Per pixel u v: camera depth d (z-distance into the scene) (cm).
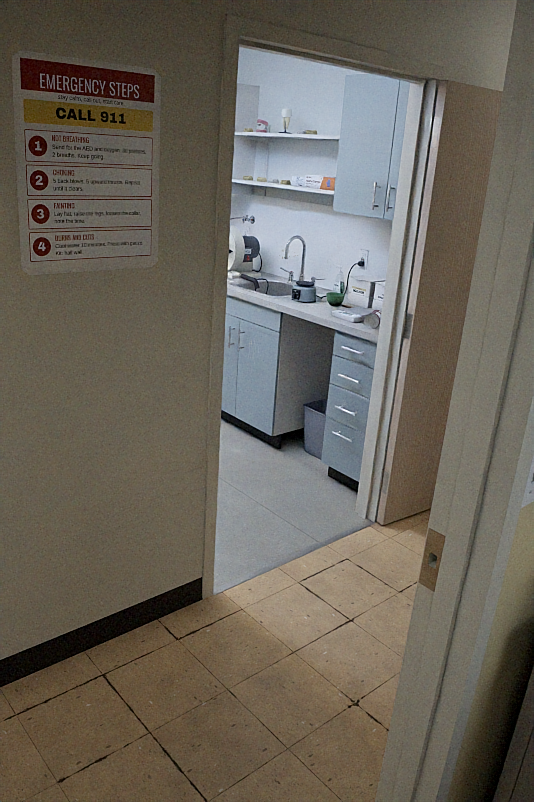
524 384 102.7
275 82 421.6
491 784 162.5
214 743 199.5
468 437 110.5
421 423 316.8
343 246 403.1
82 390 200.3
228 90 198.7
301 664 234.3
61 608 221.1
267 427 398.4
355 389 337.6
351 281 378.0
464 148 271.8
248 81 440.4
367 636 250.7
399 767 138.8
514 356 103.1
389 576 288.5
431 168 267.6
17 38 156.8
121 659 230.0
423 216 275.1
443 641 123.0
